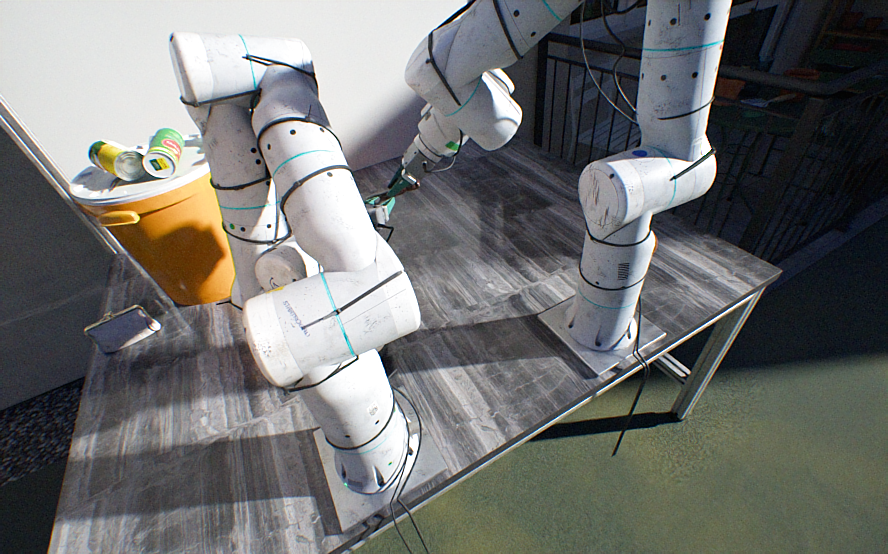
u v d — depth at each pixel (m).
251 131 0.599
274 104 0.522
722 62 3.763
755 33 3.517
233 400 0.883
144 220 0.931
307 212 0.499
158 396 0.912
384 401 0.603
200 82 0.524
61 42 1.076
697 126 0.605
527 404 0.804
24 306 1.678
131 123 1.242
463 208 1.378
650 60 0.583
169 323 1.092
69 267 1.681
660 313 0.944
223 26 1.220
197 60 0.515
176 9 1.149
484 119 0.684
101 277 1.762
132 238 0.965
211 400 0.889
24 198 1.487
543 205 1.341
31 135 1.127
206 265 1.063
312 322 0.456
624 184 0.611
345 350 0.480
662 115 0.602
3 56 1.040
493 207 1.363
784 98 1.792
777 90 1.980
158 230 0.956
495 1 0.545
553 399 0.806
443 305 1.037
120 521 0.714
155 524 0.704
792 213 2.355
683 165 0.636
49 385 1.908
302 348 0.454
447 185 1.511
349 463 0.660
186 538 0.682
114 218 0.896
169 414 0.872
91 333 0.985
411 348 0.941
